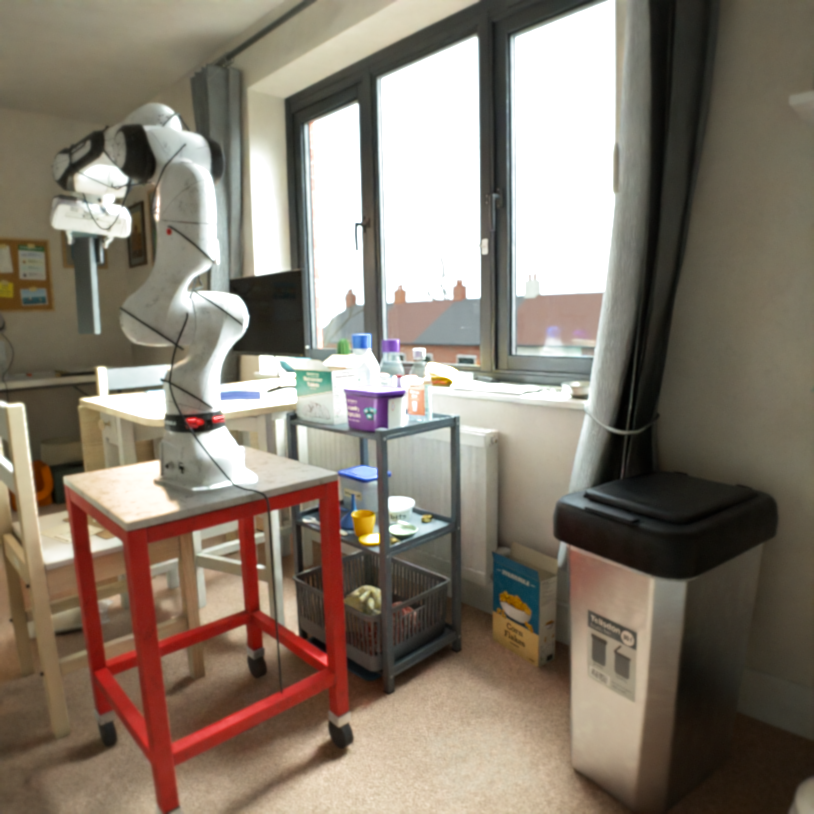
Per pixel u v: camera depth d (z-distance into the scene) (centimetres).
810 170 118.0
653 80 124.4
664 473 132.2
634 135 131.7
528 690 152.8
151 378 254.4
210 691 154.3
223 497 107.5
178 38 265.6
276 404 168.6
